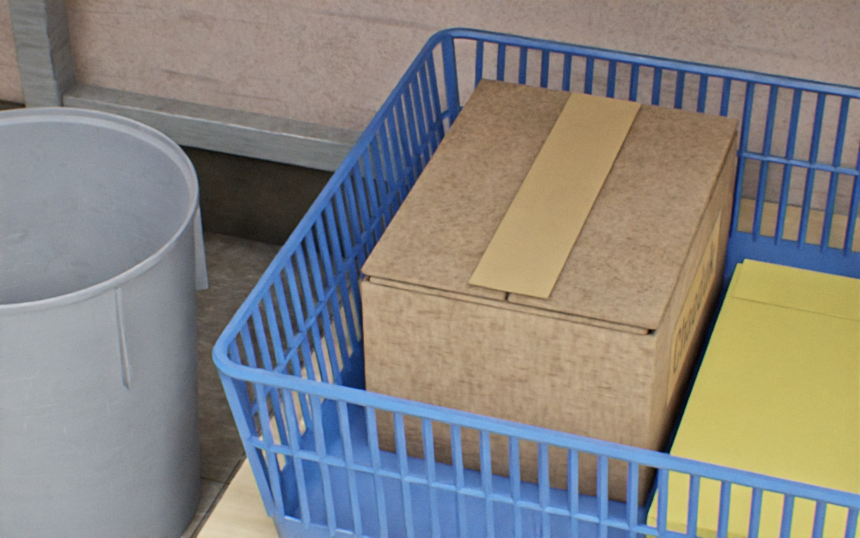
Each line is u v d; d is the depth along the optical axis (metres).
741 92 1.433
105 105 1.576
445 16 1.480
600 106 1.246
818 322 1.230
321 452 1.024
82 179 1.359
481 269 1.095
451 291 1.089
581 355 1.082
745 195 1.485
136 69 1.611
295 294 1.106
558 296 1.076
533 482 1.152
